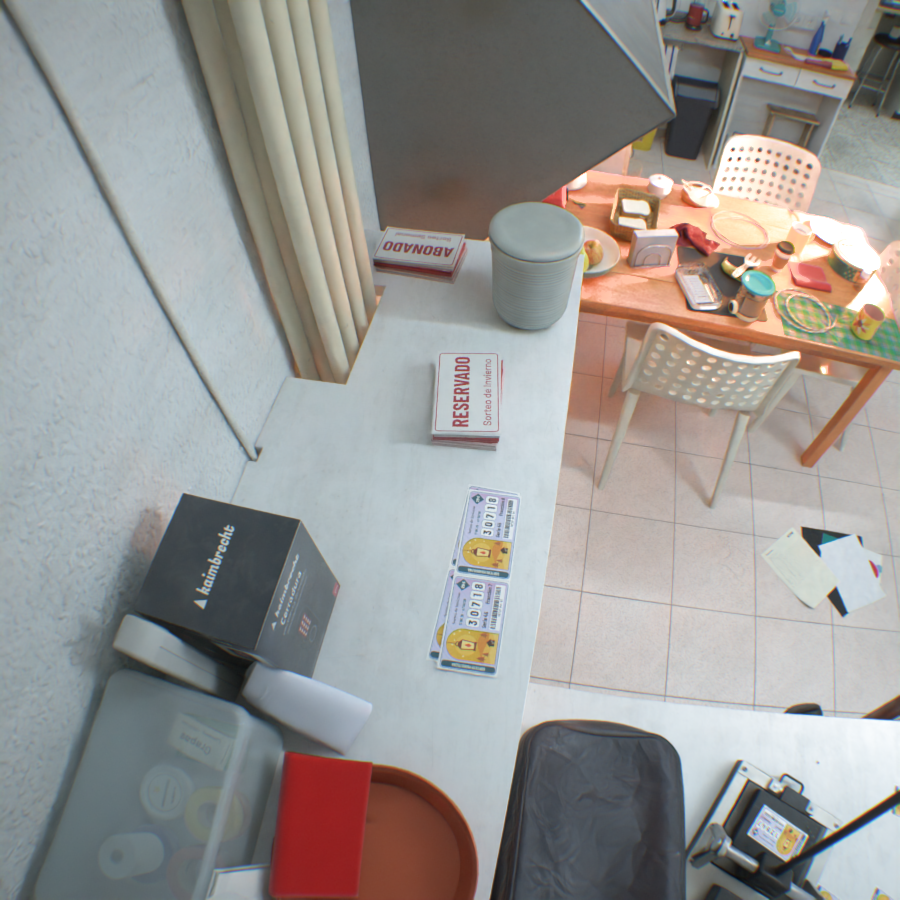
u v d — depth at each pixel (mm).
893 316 1788
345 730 536
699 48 3147
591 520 2203
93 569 461
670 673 1890
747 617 1983
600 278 1840
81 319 403
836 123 4144
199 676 496
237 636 449
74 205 366
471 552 674
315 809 489
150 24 382
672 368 1715
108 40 348
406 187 1014
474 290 904
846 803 957
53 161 334
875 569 2055
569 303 888
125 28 359
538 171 937
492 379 769
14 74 285
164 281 502
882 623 1938
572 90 797
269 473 733
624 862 784
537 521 695
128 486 502
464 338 850
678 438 2395
